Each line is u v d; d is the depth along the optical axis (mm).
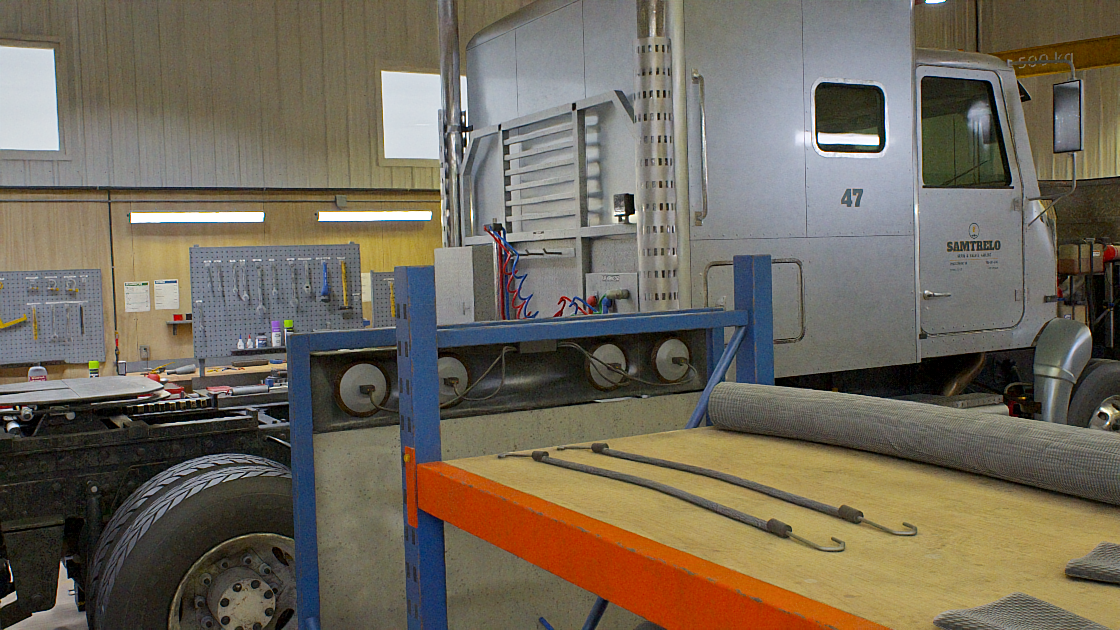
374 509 2382
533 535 1112
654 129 4813
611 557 979
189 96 10066
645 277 4866
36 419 4935
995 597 789
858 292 5542
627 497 1157
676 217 4982
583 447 1450
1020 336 6431
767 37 5206
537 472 1311
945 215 6087
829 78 5409
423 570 1400
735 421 1535
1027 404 6380
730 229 5116
